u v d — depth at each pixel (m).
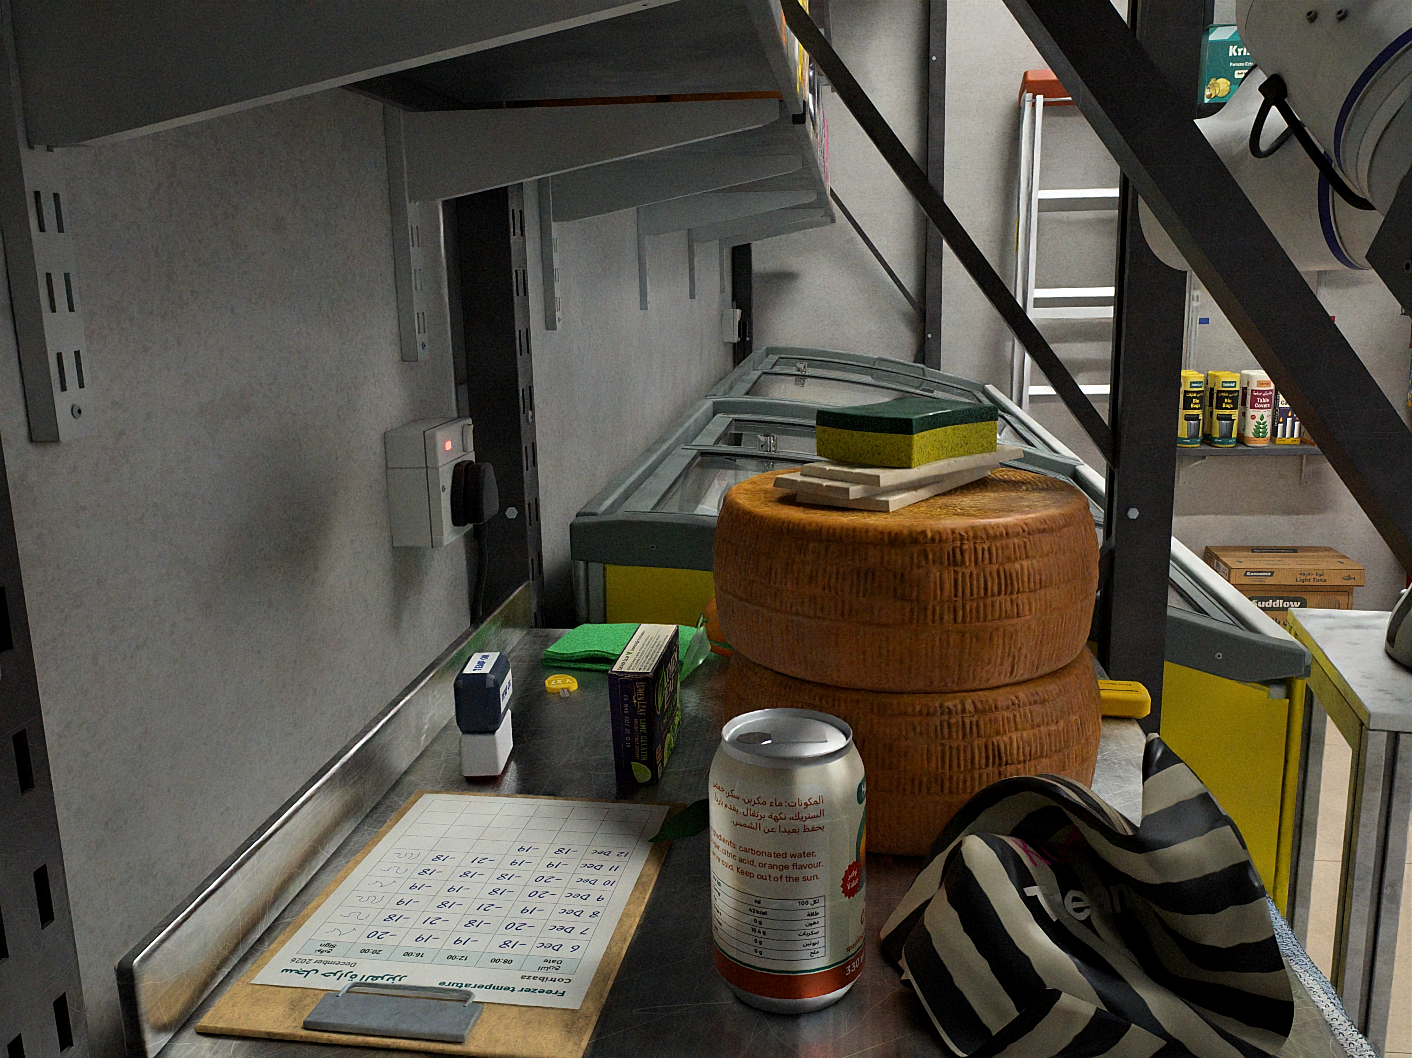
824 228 3.505
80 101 0.473
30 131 0.478
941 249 3.415
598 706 0.864
